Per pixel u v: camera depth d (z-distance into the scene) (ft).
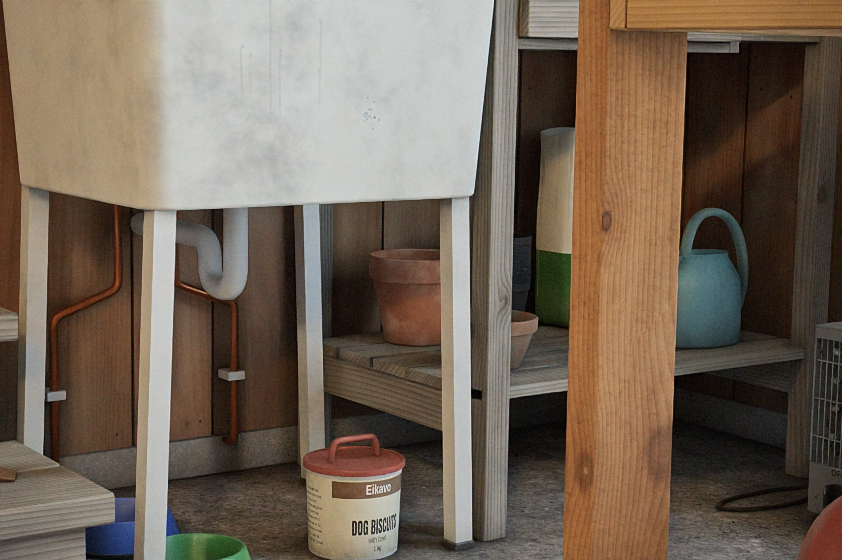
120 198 6.783
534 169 10.166
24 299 7.818
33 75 7.391
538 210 9.724
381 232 9.553
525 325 8.254
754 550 7.872
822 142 8.981
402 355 8.706
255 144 6.801
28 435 7.878
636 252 4.329
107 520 6.502
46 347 8.427
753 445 10.017
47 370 8.445
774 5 3.711
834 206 9.475
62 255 8.416
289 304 9.247
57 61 7.146
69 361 8.510
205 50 6.590
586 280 4.308
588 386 4.330
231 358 8.947
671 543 7.959
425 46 7.210
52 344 8.317
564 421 10.583
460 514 7.763
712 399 10.397
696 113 10.345
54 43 7.149
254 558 7.610
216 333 8.996
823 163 9.006
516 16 7.646
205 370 8.984
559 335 9.421
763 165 9.907
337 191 7.079
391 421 9.766
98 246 8.526
